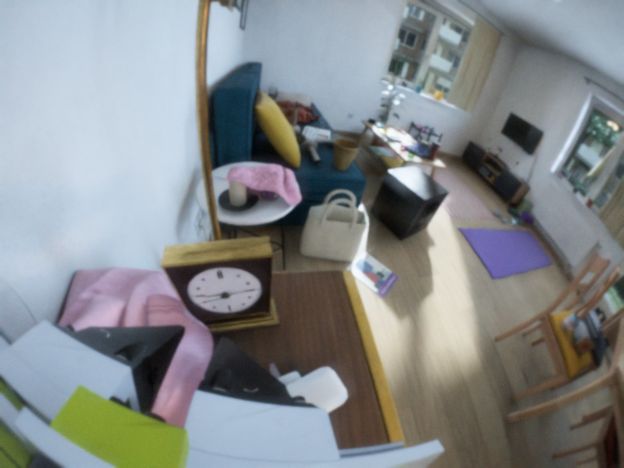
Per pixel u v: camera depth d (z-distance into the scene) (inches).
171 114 21.56
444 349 40.90
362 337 9.52
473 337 43.55
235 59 62.46
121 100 11.17
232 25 44.43
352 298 10.92
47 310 5.59
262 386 2.78
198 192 29.60
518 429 25.76
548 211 82.27
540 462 17.11
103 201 11.24
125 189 14.13
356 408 7.20
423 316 46.36
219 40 35.77
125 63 10.00
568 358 21.52
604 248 49.42
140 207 16.97
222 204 27.72
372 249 58.57
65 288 7.25
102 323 5.44
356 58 86.12
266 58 80.69
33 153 4.50
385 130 83.66
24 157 3.97
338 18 70.52
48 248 6.16
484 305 50.93
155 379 2.64
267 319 9.08
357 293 11.17
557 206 76.26
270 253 6.21
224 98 31.04
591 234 55.97
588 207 57.89
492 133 117.59
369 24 73.33
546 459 16.96
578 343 22.14
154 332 3.34
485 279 58.20
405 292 50.43
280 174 27.93
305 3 63.72
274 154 50.69
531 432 24.24
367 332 9.73
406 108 104.97
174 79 19.96
